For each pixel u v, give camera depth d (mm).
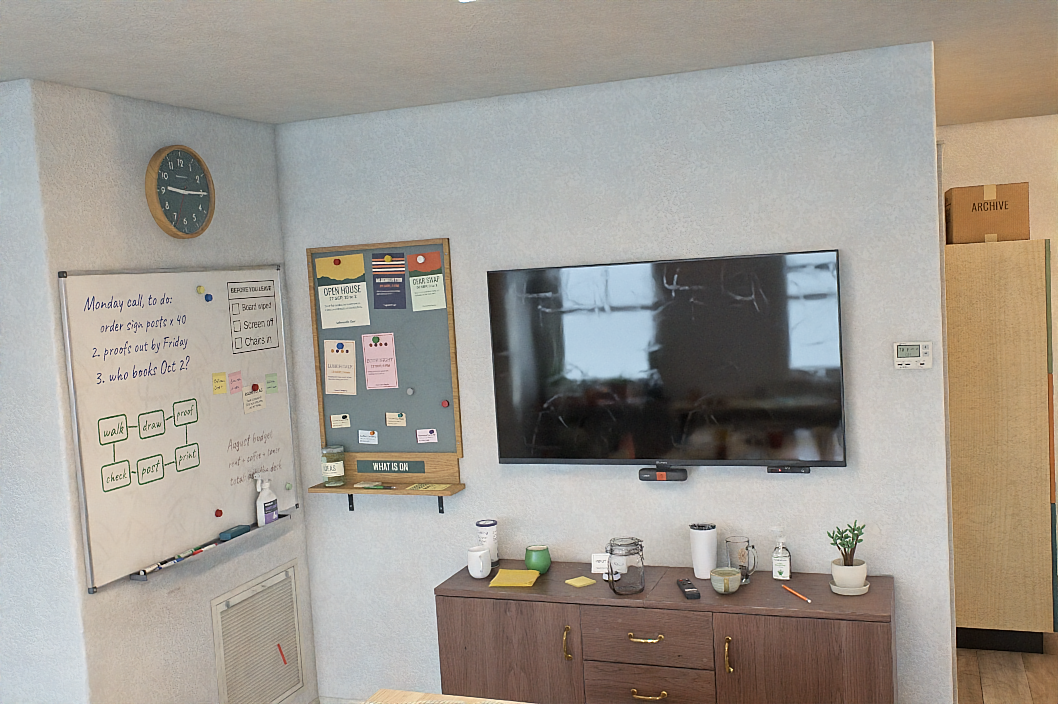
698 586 3461
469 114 3857
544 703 3513
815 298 3394
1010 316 4457
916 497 3425
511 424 3817
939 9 2850
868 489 3476
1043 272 4397
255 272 3991
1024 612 4547
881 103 3350
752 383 3492
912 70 3308
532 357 3763
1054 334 5500
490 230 3871
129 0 2287
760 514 3612
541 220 3796
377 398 4100
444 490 3894
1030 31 3225
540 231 3801
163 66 2972
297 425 4251
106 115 3301
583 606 3430
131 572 3326
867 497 3480
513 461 3829
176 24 2516
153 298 3458
